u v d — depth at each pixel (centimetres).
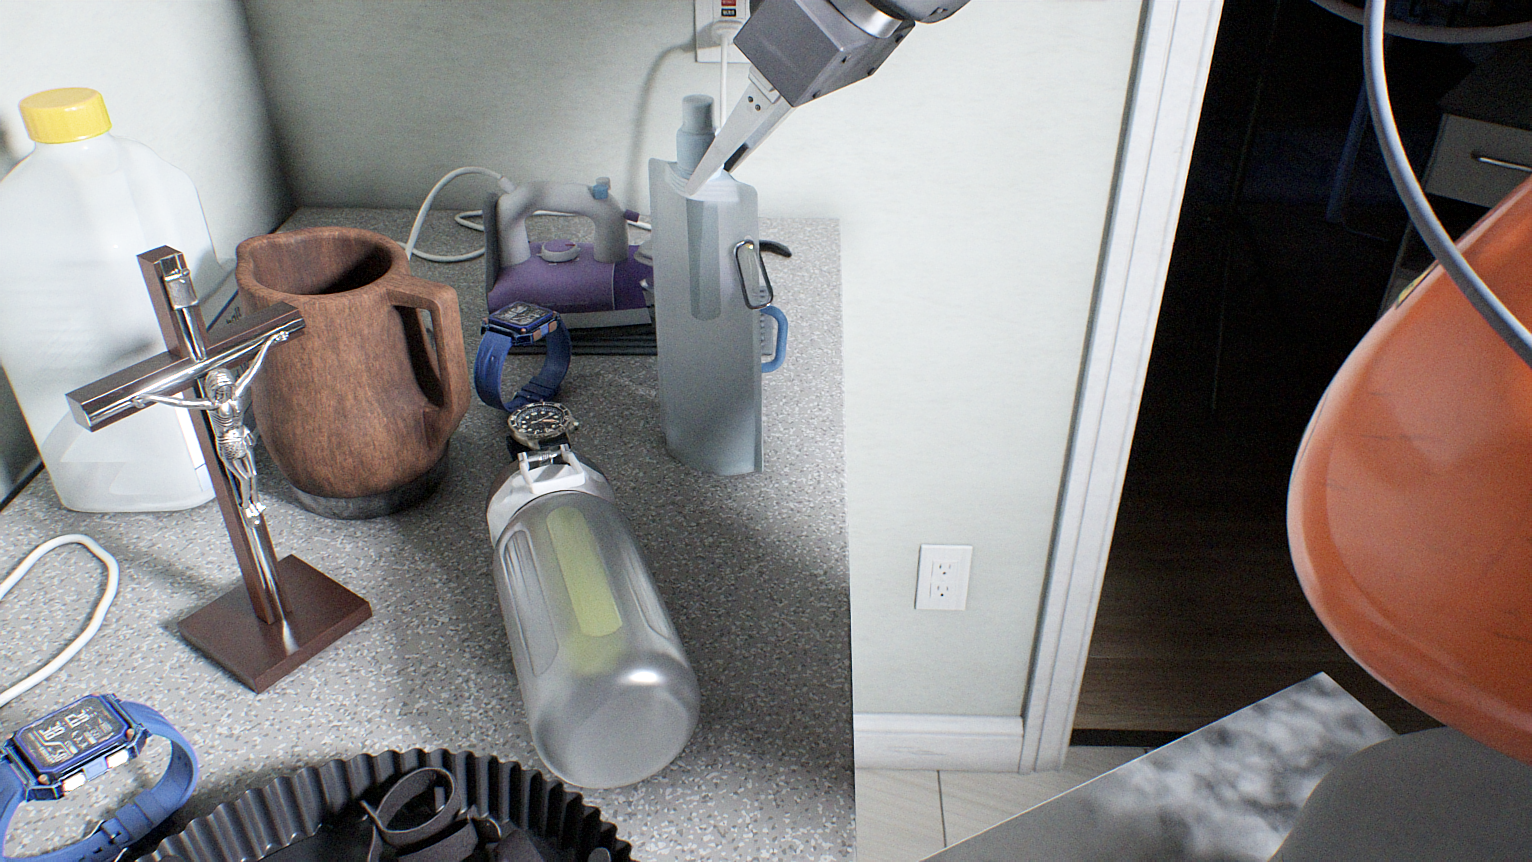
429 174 125.8
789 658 69.6
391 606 73.0
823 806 60.5
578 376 96.9
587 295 99.2
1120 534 223.7
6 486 83.4
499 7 115.9
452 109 121.7
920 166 124.0
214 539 78.3
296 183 126.7
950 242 128.7
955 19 115.5
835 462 86.8
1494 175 172.9
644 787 61.4
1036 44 116.6
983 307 133.1
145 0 99.4
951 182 124.9
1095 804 73.5
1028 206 126.2
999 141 122.3
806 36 62.2
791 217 127.5
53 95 72.9
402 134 123.4
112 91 95.0
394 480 78.9
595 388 95.3
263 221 121.4
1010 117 120.8
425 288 73.3
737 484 84.4
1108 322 131.9
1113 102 119.7
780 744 64.0
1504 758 47.3
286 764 62.4
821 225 123.8
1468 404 36.8
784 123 121.7
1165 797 74.0
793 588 74.9
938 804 169.8
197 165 108.2
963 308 133.2
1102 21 115.3
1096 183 124.6
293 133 123.6
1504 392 36.2
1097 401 137.7
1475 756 48.3
